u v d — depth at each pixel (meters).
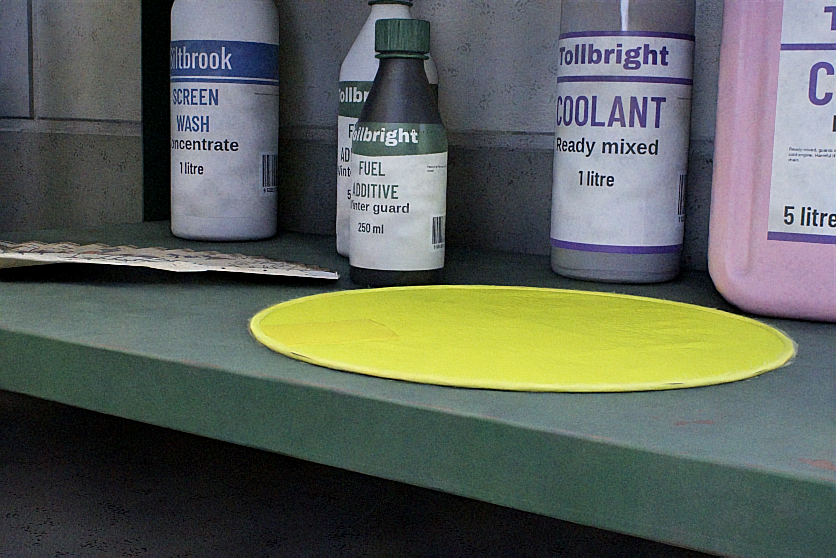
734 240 0.581
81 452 0.780
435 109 0.646
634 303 0.601
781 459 0.330
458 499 0.704
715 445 0.343
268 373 0.424
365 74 0.760
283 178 0.988
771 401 0.401
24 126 1.174
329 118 0.953
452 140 0.894
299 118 0.971
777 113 0.562
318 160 0.965
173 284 0.644
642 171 0.682
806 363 0.470
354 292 0.614
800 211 0.562
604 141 0.682
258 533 0.636
